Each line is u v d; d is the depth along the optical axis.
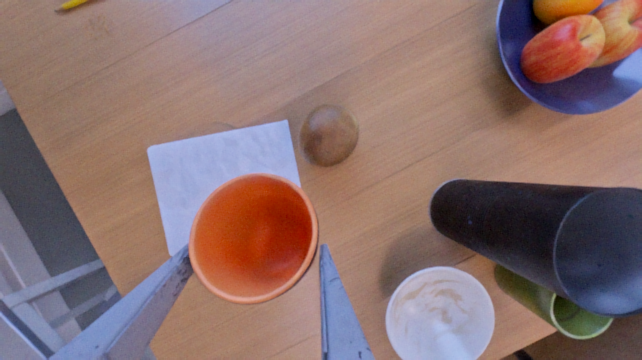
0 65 0.362
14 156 1.112
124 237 0.373
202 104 0.365
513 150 0.370
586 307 0.181
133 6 0.359
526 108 0.367
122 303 0.096
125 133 0.367
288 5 0.360
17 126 1.106
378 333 0.381
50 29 0.360
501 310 0.380
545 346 0.684
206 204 0.136
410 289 0.365
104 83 0.364
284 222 0.211
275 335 0.380
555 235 0.173
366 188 0.371
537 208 0.197
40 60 0.362
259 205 0.185
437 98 0.366
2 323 0.422
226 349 0.381
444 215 0.326
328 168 0.370
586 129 0.369
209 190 0.369
